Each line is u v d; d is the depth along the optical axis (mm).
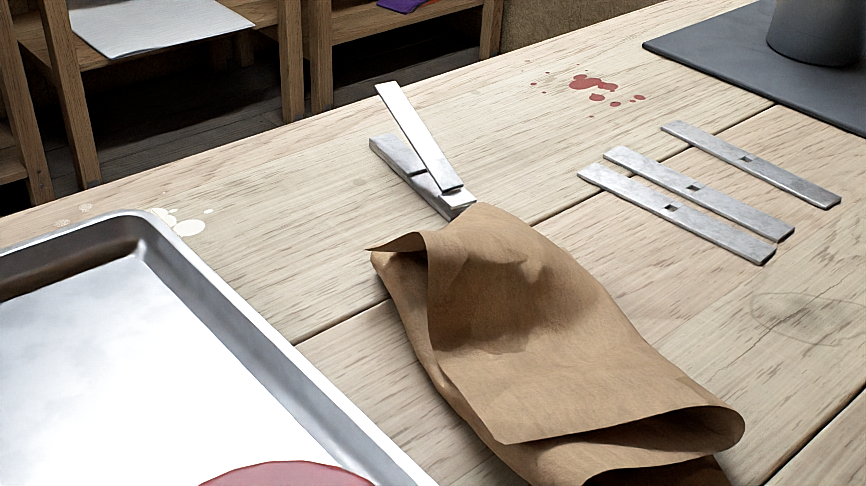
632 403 266
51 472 263
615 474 263
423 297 324
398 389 305
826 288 366
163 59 2518
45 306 325
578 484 237
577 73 535
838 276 373
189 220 383
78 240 343
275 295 344
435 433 289
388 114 477
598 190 423
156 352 308
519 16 2678
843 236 399
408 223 390
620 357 299
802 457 288
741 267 375
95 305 327
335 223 388
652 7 639
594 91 515
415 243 322
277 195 404
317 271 358
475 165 436
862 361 329
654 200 413
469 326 314
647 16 623
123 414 283
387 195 409
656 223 400
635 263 374
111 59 1924
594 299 329
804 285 367
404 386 306
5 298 328
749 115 500
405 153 431
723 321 344
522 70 535
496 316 317
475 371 294
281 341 292
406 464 252
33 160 1868
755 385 315
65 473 263
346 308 340
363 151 442
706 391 277
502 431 254
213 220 385
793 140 475
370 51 2784
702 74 543
